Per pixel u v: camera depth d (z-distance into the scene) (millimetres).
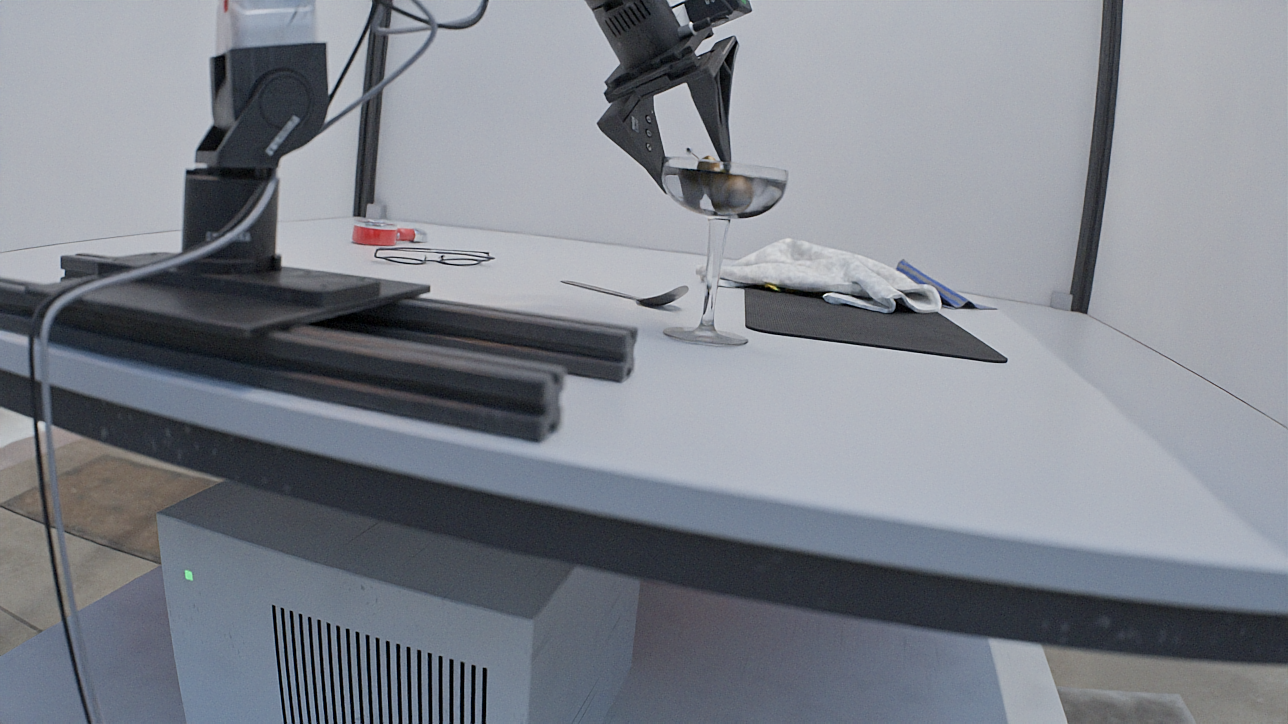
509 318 526
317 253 988
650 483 367
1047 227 1345
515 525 397
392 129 1559
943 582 358
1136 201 1121
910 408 537
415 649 685
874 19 1340
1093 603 345
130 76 956
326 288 463
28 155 811
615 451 392
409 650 686
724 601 1305
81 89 874
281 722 742
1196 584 323
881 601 366
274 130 466
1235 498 409
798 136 1406
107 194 965
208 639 743
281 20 457
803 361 650
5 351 450
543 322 522
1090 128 1296
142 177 1025
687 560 381
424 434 387
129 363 433
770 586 375
